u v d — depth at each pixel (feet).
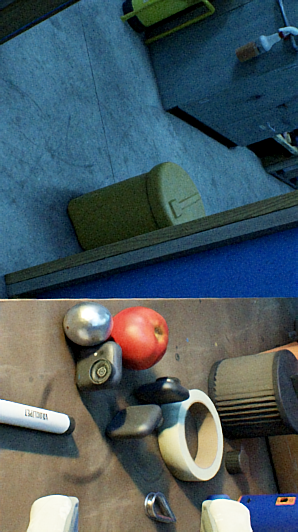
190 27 10.237
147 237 4.799
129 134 8.902
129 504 1.631
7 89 6.504
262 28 9.525
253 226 4.327
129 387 1.803
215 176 11.806
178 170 6.784
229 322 2.660
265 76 9.563
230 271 4.710
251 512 2.139
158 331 1.710
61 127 7.270
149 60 10.506
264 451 2.594
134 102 9.402
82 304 1.569
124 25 9.969
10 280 5.563
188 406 1.931
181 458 1.814
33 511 0.515
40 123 6.890
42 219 6.400
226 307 2.680
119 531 1.557
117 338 1.644
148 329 1.654
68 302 1.658
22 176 6.304
